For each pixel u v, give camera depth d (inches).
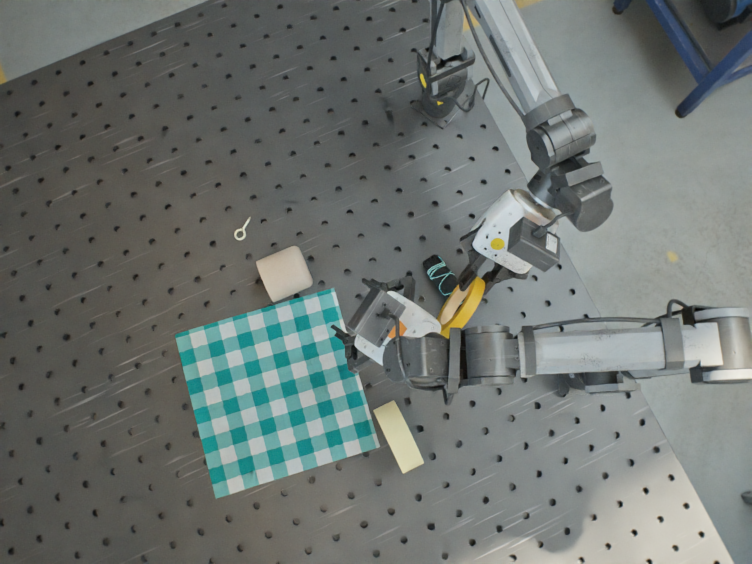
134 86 50.39
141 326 46.12
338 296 46.55
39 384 45.22
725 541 74.65
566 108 32.42
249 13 51.80
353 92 50.18
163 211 48.06
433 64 42.70
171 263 47.16
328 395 44.94
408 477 43.72
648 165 85.22
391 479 43.69
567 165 34.37
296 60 50.83
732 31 79.63
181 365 45.49
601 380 39.31
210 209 48.08
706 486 76.05
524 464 43.87
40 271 47.07
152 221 47.89
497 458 44.42
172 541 43.29
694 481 76.19
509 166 48.74
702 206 83.90
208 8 51.93
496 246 37.28
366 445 44.18
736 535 74.79
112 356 45.65
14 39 89.91
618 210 83.83
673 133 86.24
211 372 45.34
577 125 32.34
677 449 77.03
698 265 82.13
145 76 50.58
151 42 51.26
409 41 51.16
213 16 51.76
